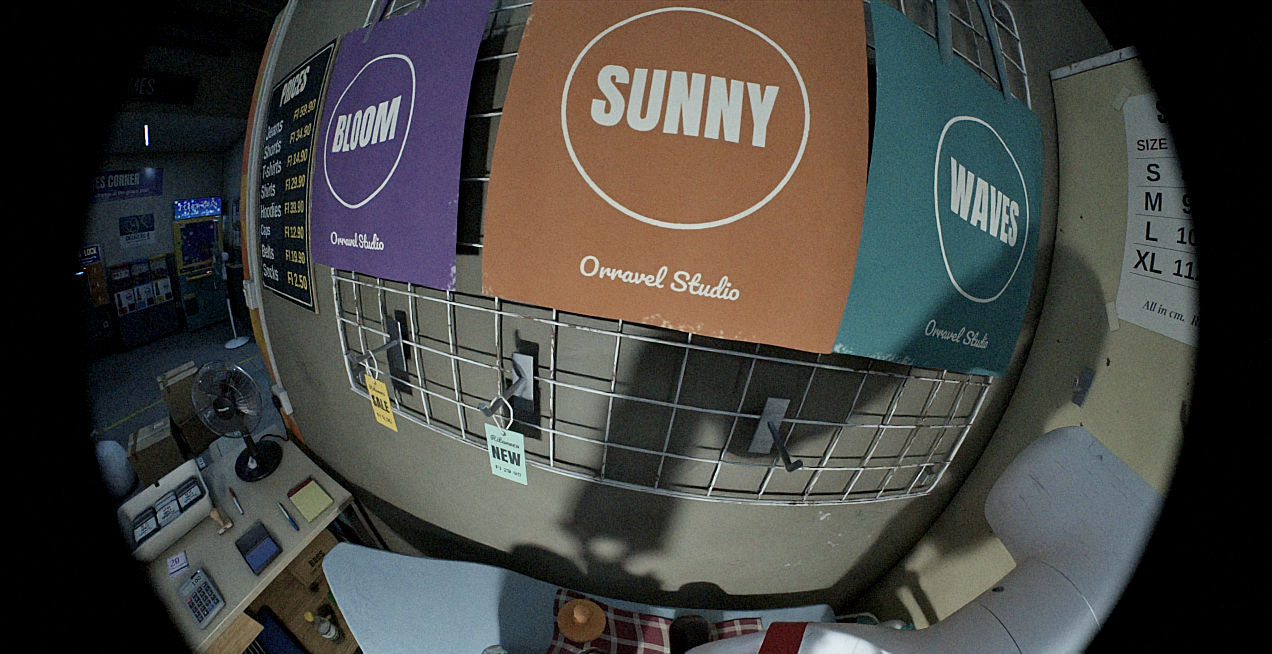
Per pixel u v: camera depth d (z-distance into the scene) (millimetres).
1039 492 51
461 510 484
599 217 226
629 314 255
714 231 215
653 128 203
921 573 320
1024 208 153
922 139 169
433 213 249
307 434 580
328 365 447
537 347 353
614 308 253
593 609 391
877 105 180
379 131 225
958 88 145
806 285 223
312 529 366
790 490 366
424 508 516
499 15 249
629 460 380
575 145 211
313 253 297
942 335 213
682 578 454
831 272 218
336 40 253
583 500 415
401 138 227
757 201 208
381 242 260
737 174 202
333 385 461
